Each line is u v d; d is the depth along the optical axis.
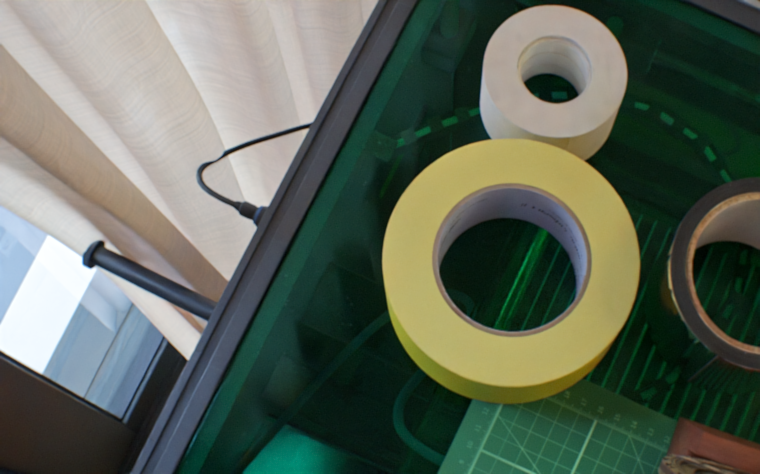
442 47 0.828
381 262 1.072
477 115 0.698
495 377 0.593
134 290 0.890
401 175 0.980
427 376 0.823
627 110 0.700
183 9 0.702
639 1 0.712
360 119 0.696
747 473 0.586
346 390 0.820
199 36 0.742
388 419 0.813
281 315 0.671
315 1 0.850
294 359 0.830
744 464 0.587
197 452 0.643
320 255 0.813
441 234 0.618
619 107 0.699
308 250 0.674
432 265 0.613
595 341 0.597
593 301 0.603
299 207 0.676
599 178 0.624
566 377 0.599
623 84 0.638
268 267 0.667
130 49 0.561
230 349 0.654
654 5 0.710
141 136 0.647
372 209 0.922
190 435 0.641
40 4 0.461
